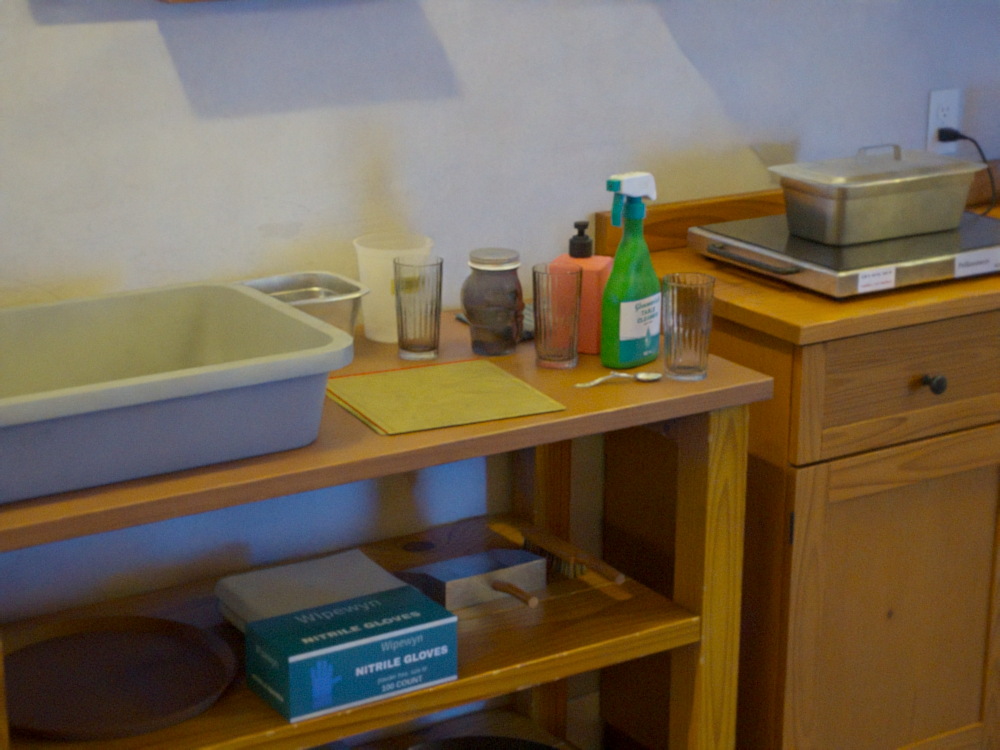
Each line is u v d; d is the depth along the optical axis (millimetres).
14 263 2766
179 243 2892
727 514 2885
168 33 2806
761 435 3031
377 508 3186
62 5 2715
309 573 2903
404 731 3322
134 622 2837
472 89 3094
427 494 3232
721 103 3361
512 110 3142
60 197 2779
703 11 3295
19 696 2632
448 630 2676
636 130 3280
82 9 2731
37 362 2647
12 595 2885
